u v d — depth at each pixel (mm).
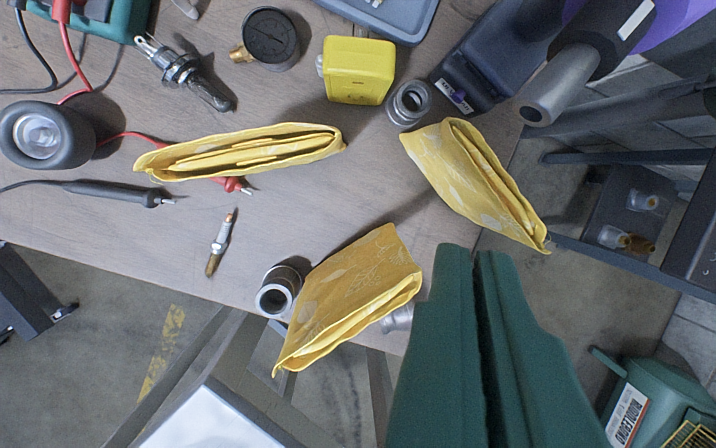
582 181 1292
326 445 325
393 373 1281
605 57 91
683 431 1013
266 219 275
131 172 256
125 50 244
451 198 239
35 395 1102
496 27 210
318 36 262
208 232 270
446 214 297
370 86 213
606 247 946
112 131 250
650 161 811
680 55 548
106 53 243
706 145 828
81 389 1121
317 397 1249
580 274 1345
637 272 737
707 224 284
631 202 927
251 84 260
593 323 1385
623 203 936
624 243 878
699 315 1336
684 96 424
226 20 251
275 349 1201
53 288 1067
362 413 1284
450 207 297
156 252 266
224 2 250
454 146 159
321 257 286
